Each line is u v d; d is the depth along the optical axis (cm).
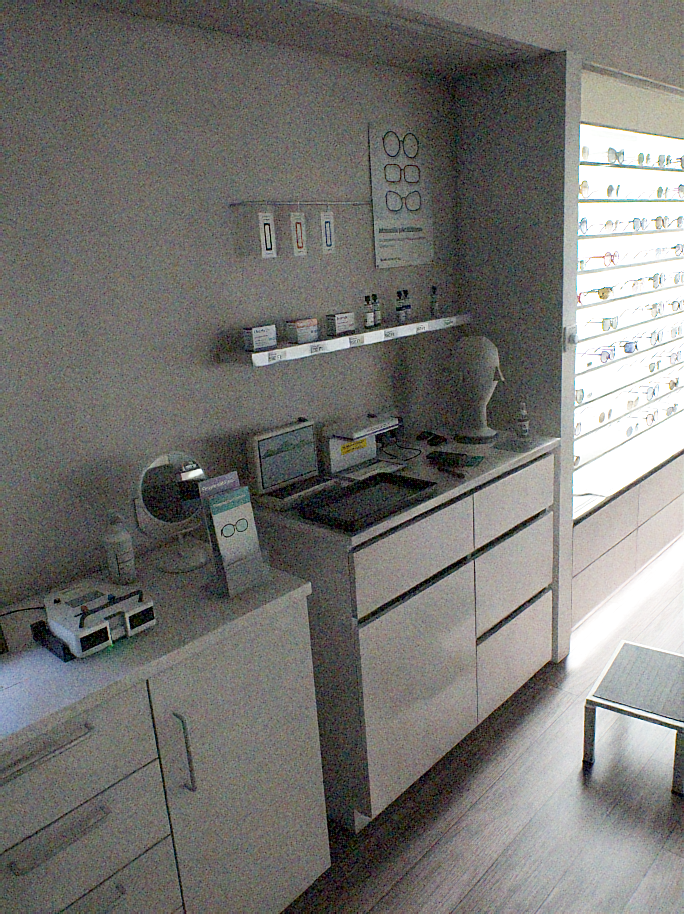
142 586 158.8
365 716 180.4
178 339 176.2
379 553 175.3
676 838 187.6
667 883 174.9
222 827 148.0
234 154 180.4
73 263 154.6
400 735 192.9
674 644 274.9
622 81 251.3
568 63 213.7
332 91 201.0
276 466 190.0
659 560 345.4
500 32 192.1
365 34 182.6
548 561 242.4
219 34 172.5
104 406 164.5
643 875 177.5
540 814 198.6
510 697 250.2
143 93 160.7
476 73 233.0
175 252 172.2
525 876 179.6
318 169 201.3
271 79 185.4
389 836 194.8
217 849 147.9
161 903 139.1
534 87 221.1
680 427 368.3
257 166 186.0
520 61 221.9
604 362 278.7
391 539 177.9
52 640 131.5
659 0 258.4
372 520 171.1
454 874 181.6
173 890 140.8
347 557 169.6
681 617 293.6
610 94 250.0
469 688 216.0
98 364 162.0
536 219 231.1
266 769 155.1
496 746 226.5
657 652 231.7
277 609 149.0
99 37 151.8
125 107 158.1
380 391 234.0
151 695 130.5
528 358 245.3
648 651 232.6
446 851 188.7
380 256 224.2
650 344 315.9
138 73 159.2
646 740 224.4
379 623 179.2
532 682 257.8
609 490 285.7
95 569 168.6
